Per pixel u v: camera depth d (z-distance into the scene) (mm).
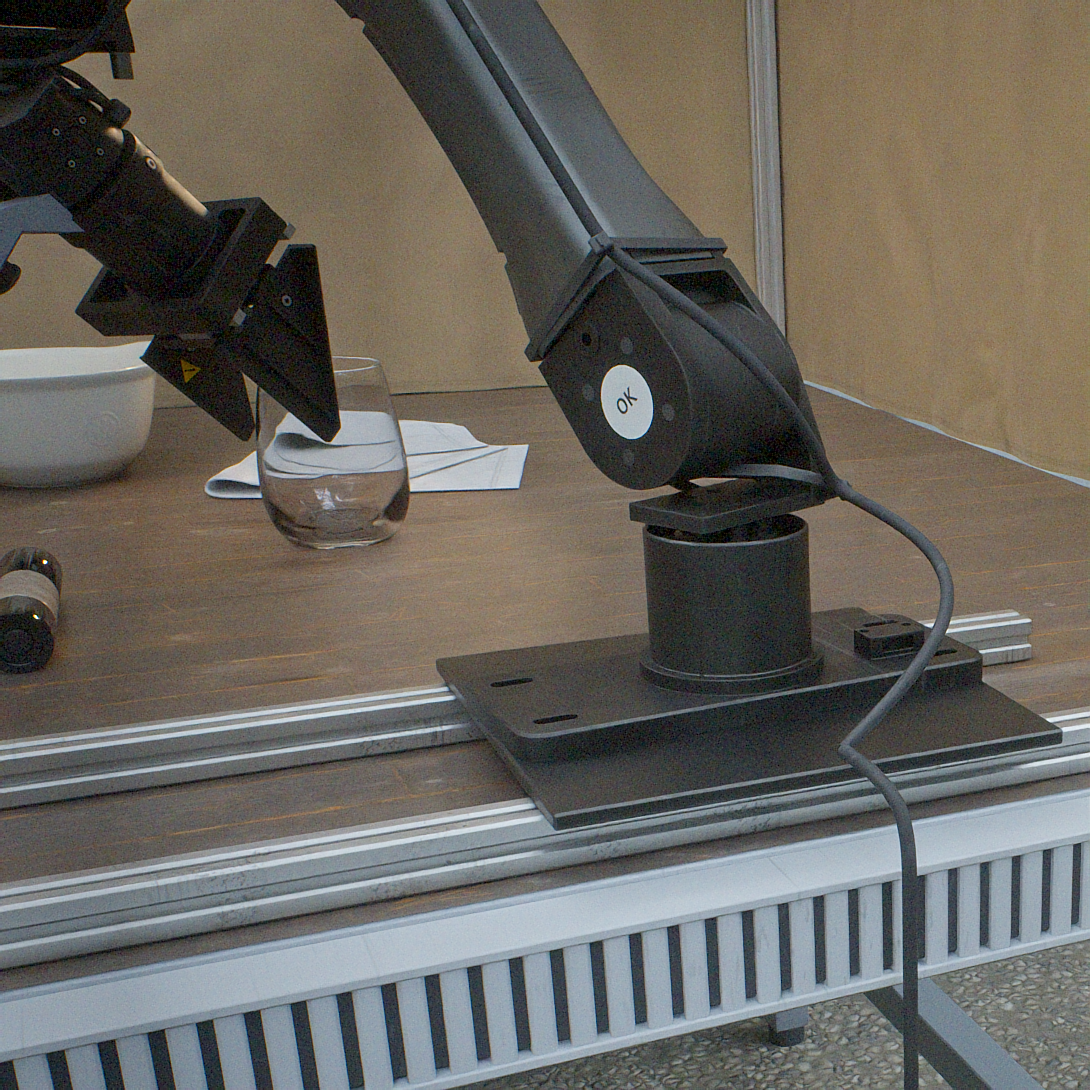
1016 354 1243
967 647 694
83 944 508
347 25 1380
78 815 610
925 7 1283
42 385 1065
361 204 1427
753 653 633
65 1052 476
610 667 661
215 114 1358
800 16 1483
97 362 1183
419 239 1460
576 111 630
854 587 917
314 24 1365
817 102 1483
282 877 529
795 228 1564
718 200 1567
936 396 1371
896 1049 1839
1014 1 1168
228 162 1373
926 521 1066
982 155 1235
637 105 1506
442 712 675
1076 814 634
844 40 1413
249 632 821
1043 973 2006
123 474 1157
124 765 629
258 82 1364
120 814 611
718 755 602
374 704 665
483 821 559
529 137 590
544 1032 543
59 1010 486
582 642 725
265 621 839
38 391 1067
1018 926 623
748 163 1568
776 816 605
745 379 618
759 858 593
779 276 1588
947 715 646
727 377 611
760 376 601
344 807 621
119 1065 486
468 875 558
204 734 636
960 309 1296
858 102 1406
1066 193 1145
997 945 617
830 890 575
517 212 619
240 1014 495
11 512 1047
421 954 522
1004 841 609
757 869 584
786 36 1510
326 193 1408
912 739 621
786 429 644
